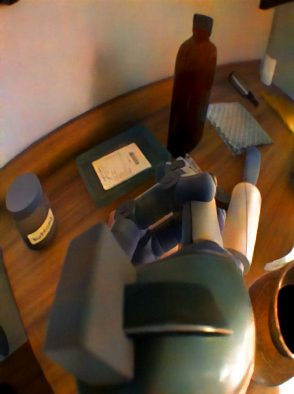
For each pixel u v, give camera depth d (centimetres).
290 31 58.3
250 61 65.2
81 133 34.3
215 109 47.7
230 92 57.3
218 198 33.0
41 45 21.1
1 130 22.9
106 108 35.5
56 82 26.6
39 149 29.1
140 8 28.7
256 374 15.1
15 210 20.0
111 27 27.7
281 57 69.1
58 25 21.1
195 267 6.0
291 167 35.7
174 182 10.7
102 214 30.1
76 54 26.4
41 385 43.2
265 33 64.3
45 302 22.1
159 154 37.2
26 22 17.1
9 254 24.5
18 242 25.8
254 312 17.6
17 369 43.5
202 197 9.8
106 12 25.2
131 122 42.2
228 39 51.0
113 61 32.2
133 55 34.4
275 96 62.4
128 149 36.7
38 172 31.1
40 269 24.3
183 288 5.2
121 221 10.6
